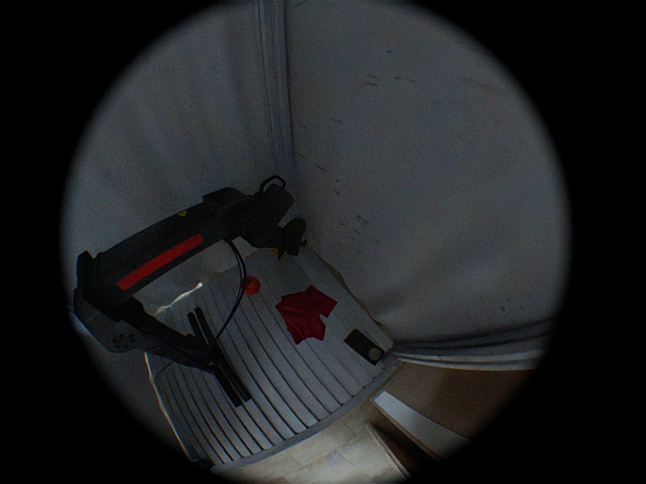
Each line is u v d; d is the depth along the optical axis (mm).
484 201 108
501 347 92
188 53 108
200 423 222
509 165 71
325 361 391
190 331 407
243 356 385
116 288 86
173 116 170
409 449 446
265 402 306
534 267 72
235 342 409
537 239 63
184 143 219
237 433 232
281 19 112
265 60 169
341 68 139
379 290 378
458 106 80
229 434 221
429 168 142
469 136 88
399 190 196
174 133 193
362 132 191
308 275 556
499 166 80
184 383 295
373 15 63
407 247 230
